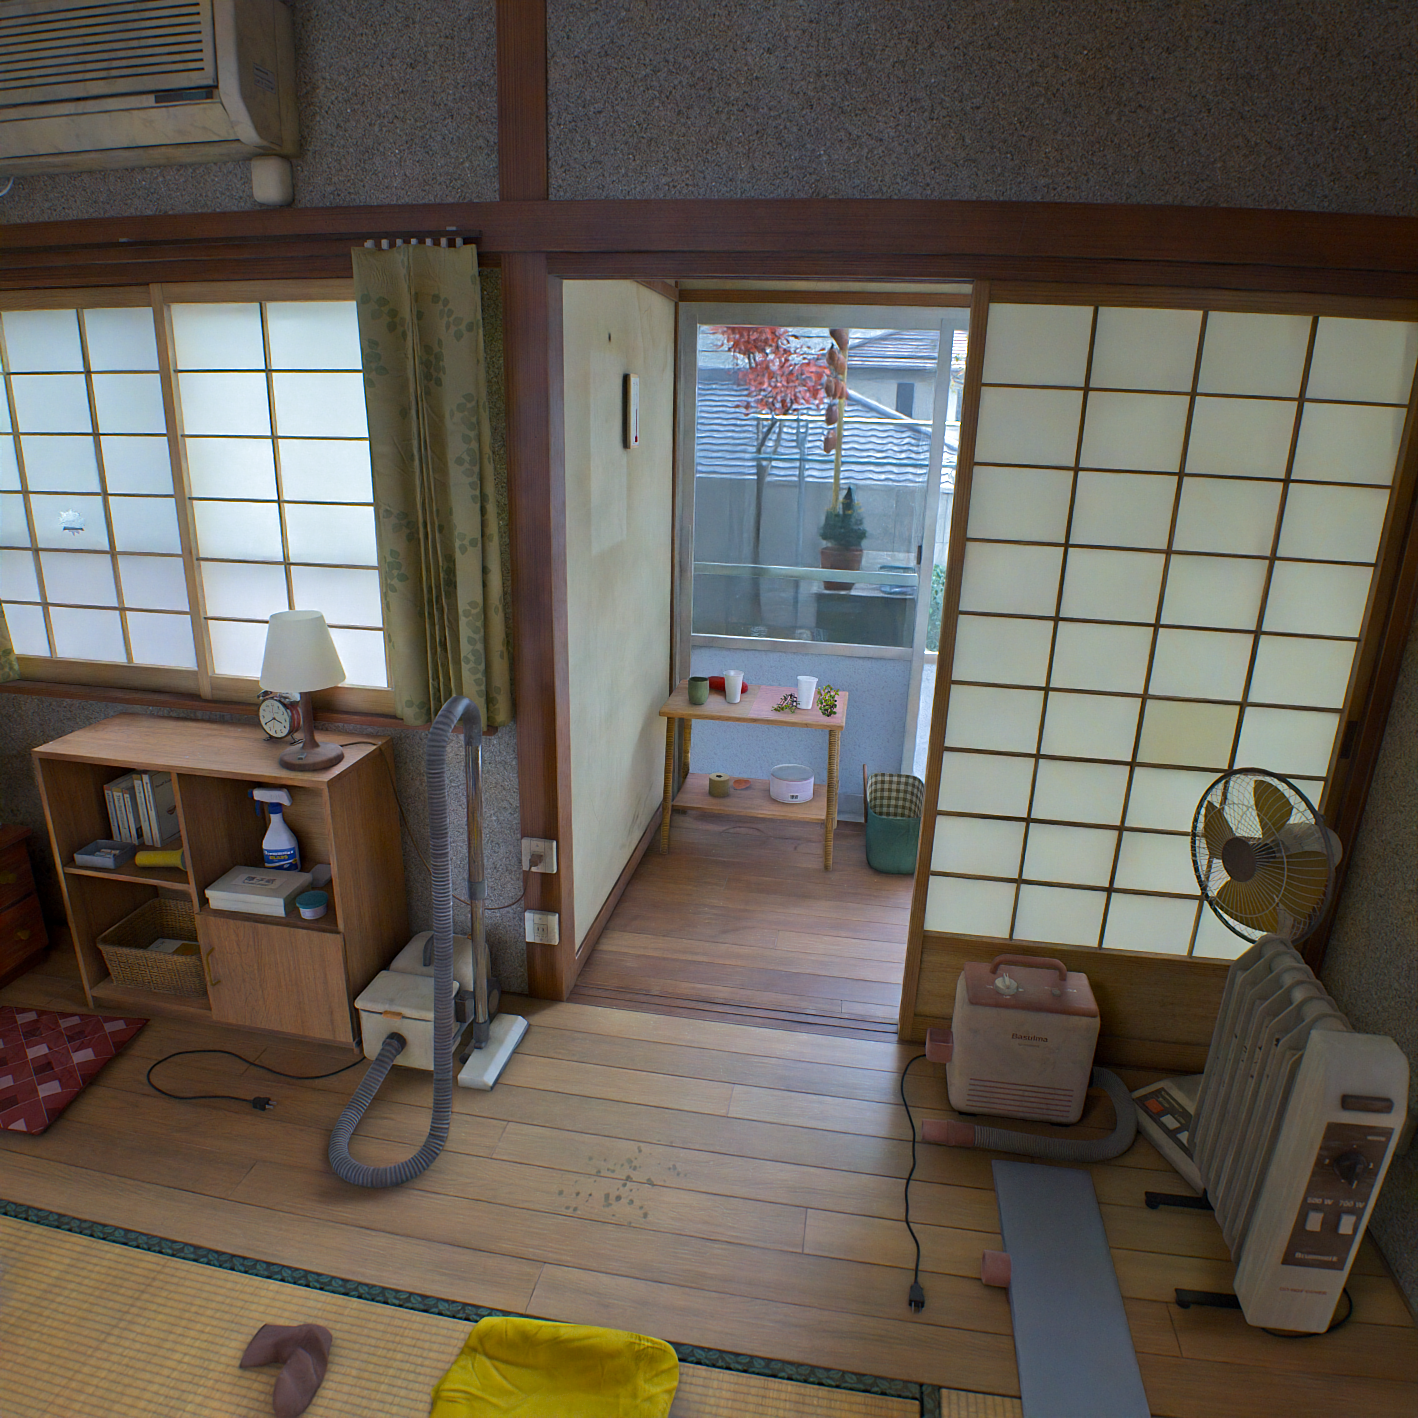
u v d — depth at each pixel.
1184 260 1.683
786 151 1.761
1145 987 2.177
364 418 2.078
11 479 2.314
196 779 2.106
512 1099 2.074
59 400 2.226
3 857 2.311
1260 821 1.777
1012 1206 1.811
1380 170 1.603
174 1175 1.816
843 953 2.680
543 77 1.777
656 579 3.153
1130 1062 2.232
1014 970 2.061
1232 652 1.935
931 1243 1.732
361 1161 1.880
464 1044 2.248
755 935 2.760
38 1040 2.126
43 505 2.323
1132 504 1.881
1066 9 1.613
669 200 1.797
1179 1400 1.434
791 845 3.334
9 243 2.040
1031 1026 1.950
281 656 1.939
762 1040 2.299
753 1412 1.416
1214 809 1.854
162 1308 1.535
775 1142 1.975
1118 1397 1.435
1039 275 1.744
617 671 2.746
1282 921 1.834
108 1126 1.929
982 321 1.801
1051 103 1.663
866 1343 1.533
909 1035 2.307
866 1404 1.432
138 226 1.981
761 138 1.761
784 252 1.807
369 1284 1.612
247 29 1.694
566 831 2.329
